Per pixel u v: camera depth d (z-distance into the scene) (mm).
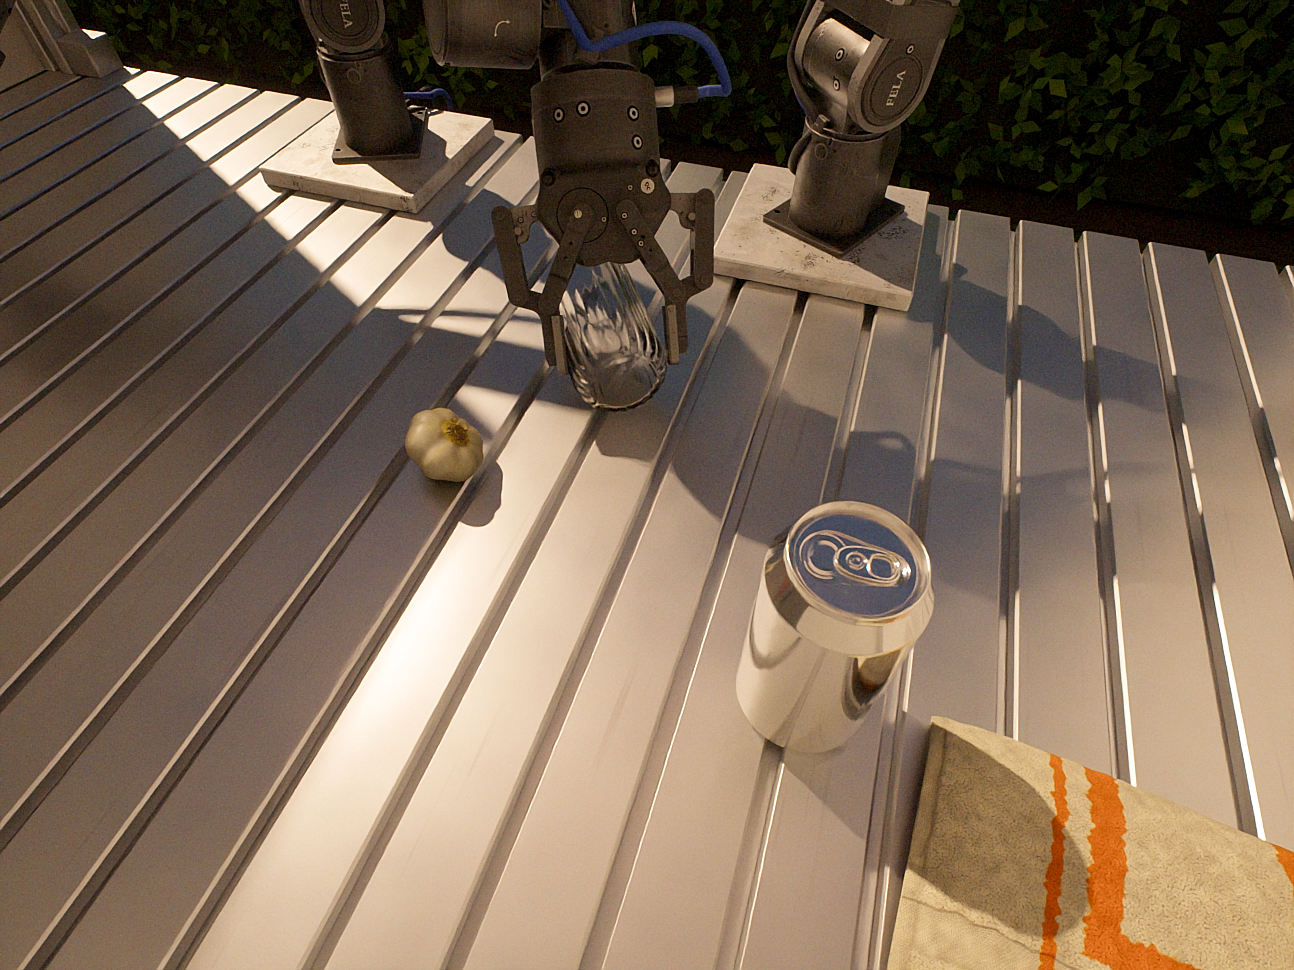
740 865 330
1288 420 495
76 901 312
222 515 438
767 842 325
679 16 2066
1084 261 616
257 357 527
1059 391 511
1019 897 291
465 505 459
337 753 349
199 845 323
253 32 2475
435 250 614
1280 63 1753
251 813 331
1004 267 605
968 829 307
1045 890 293
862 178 555
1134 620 397
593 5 397
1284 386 516
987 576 414
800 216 592
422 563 424
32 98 790
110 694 367
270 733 355
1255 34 1697
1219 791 341
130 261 602
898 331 551
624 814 332
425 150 689
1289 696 370
